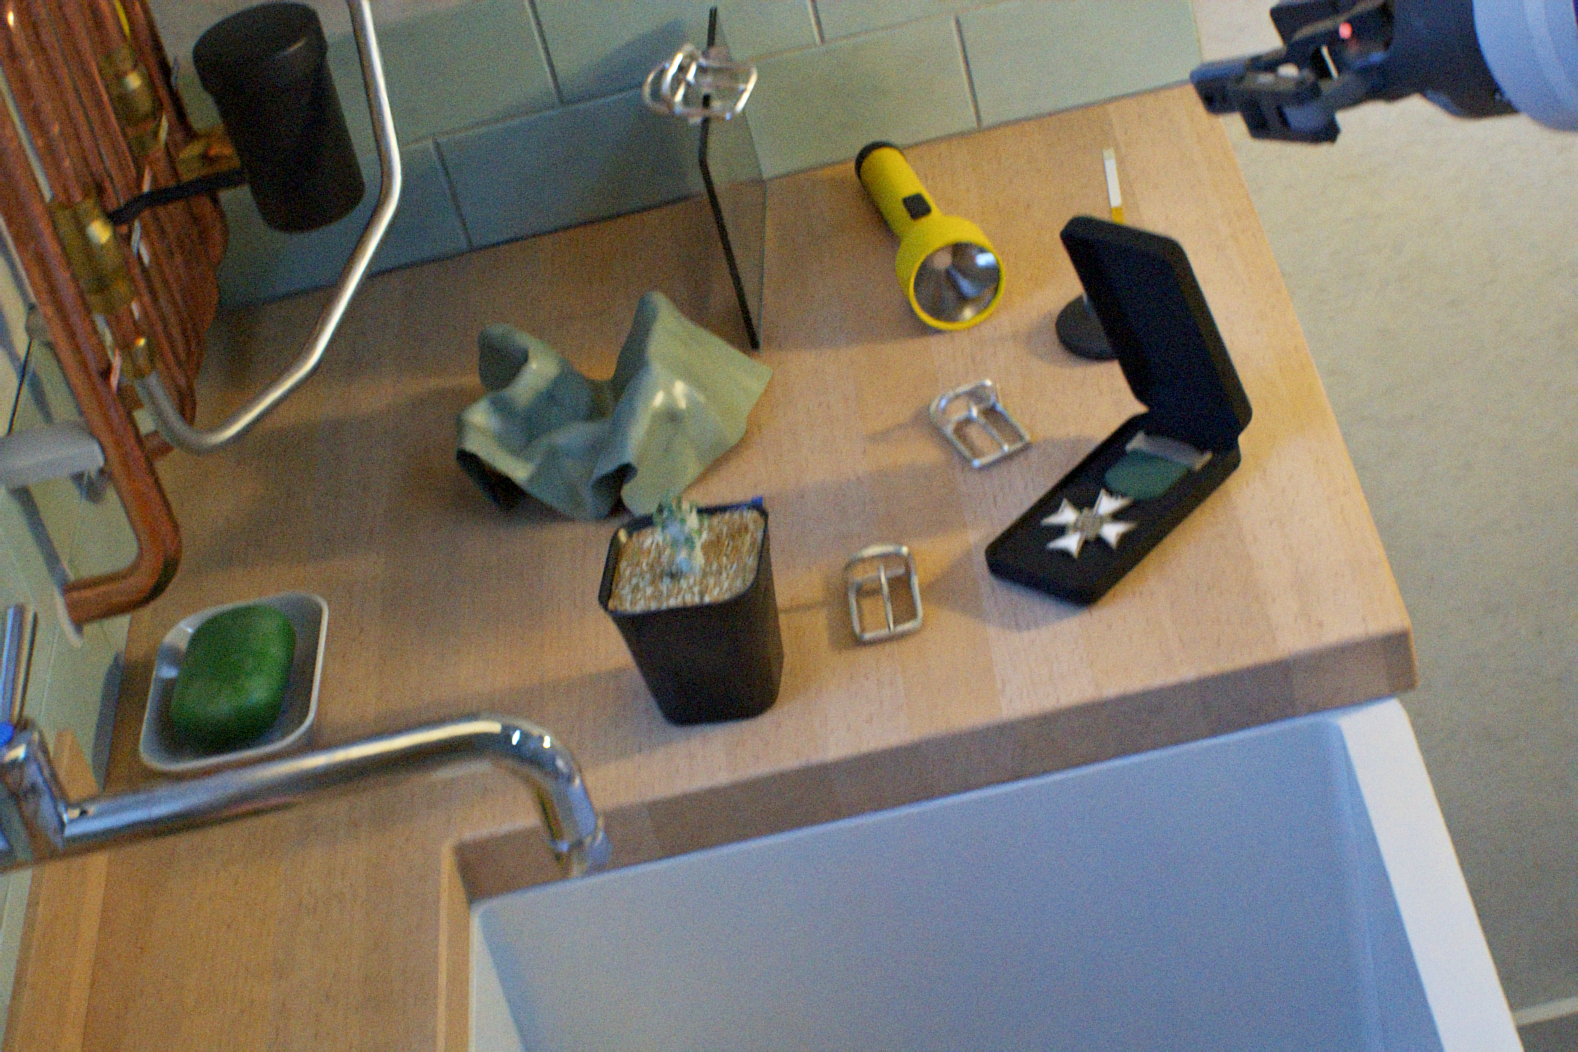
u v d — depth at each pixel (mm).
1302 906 1512
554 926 1488
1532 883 2237
